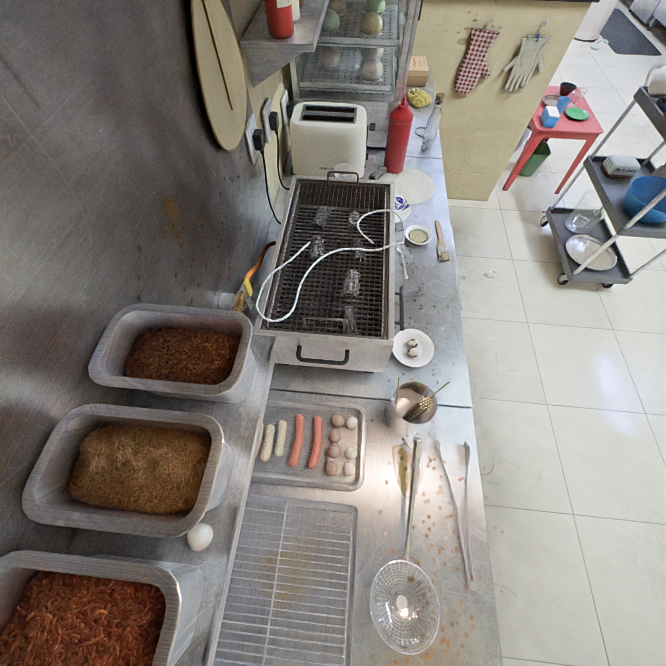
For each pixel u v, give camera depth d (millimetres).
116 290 375
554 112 1945
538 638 1155
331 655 517
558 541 1301
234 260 737
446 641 527
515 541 1301
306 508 590
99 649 243
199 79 496
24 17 250
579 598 1212
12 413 268
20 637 247
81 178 315
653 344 1750
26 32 253
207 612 311
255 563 549
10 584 260
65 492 302
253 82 750
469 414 714
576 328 1799
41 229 279
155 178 427
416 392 668
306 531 601
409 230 979
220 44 552
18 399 272
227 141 614
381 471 656
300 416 689
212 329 389
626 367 1681
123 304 388
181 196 493
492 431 1517
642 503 1370
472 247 2102
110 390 379
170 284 485
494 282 1959
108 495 292
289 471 653
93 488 295
